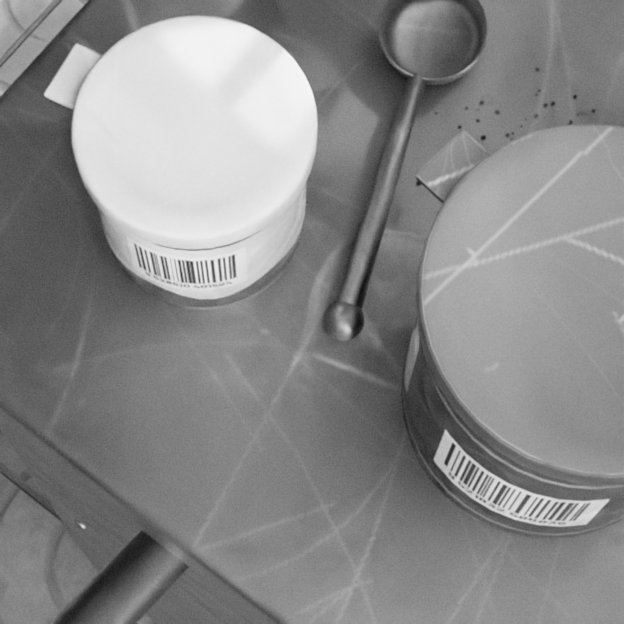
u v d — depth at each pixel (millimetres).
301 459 585
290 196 527
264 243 556
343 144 622
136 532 764
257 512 579
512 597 571
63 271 605
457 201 488
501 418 468
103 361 595
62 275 604
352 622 567
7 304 601
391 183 601
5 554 1412
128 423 588
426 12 633
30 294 602
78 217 612
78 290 603
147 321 600
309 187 617
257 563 573
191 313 601
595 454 465
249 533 576
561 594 571
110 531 853
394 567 573
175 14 639
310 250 609
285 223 558
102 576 643
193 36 541
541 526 552
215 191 526
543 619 568
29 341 596
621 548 576
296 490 581
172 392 592
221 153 530
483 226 487
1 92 1548
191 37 541
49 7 1577
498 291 481
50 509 1426
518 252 485
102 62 538
